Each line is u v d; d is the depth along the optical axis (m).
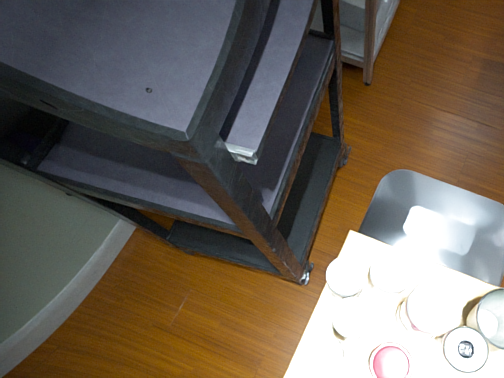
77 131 0.883
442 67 1.781
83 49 0.474
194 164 0.496
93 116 0.462
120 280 1.470
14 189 1.152
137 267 1.485
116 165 0.864
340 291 0.455
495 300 0.482
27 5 0.481
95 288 1.460
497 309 0.503
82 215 1.313
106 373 1.373
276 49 0.600
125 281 1.469
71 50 0.473
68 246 1.319
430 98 1.731
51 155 0.865
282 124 0.903
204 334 1.413
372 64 1.637
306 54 0.963
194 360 1.386
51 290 1.344
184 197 0.845
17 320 1.318
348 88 1.742
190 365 1.381
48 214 1.230
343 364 0.503
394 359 0.459
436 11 1.868
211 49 0.486
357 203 1.575
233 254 1.303
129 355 1.390
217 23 0.496
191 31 0.491
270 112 0.567
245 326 1.423
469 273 0.825
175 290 1.460
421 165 1.630
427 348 0.511
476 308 0.451
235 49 0.494
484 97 1.735
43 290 1.324
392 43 1.819
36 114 1.452
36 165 0.853
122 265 1.487
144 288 1.461
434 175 1.617
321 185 1.383
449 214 0.863
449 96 1.735
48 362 1.387
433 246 0.840
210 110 0.470
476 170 1.626
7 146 0.832
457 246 0.840
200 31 0.492
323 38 0.977
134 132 0.464
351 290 0.456
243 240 1.318
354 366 0.503
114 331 1.414
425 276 0.540
